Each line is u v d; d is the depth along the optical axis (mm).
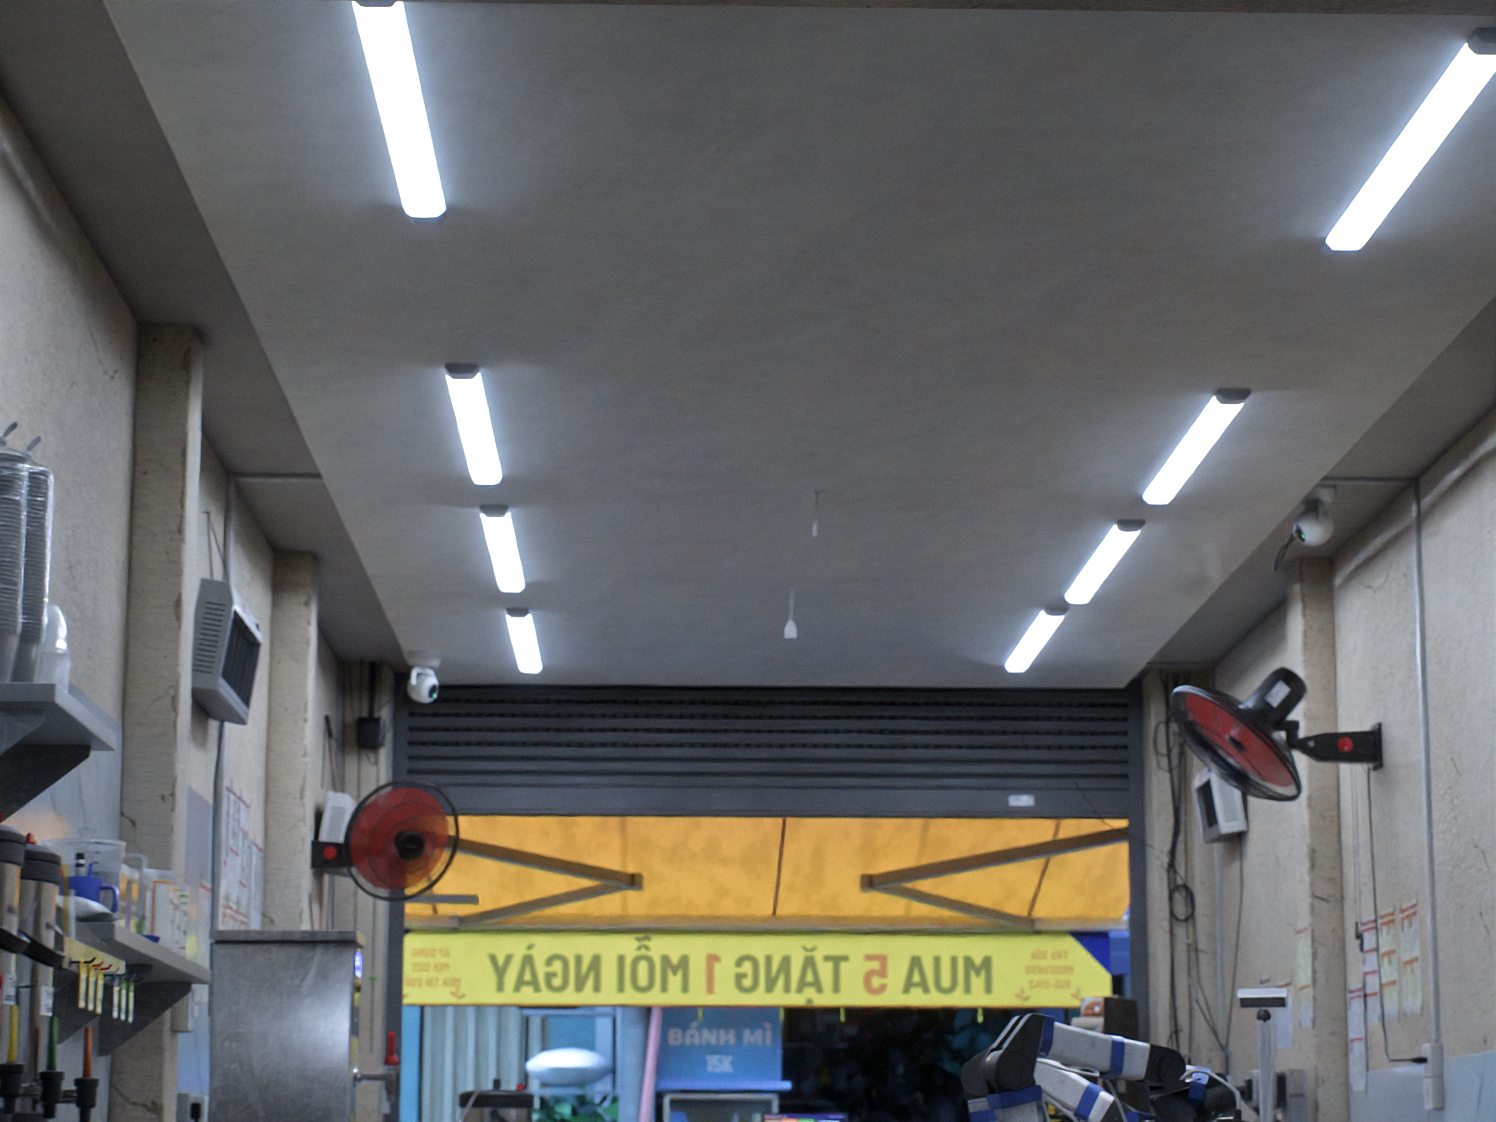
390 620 10471
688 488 8486
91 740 5443
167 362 7166
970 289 6602
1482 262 6402
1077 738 12123
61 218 6245
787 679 11670
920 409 7620
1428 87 5386
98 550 6689
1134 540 9155
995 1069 4921
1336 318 6816
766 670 11468
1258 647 10986
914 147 5702
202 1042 8267
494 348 7073
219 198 6004
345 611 10747
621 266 6442
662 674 11562
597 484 8440
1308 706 9716
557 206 6049
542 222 6149
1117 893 13454
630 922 13640
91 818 6607
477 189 5947
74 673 6423
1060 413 7656
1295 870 9824
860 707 12119
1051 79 5351
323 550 9718
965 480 8383
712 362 7190
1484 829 7982
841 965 13674
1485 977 7962
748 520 8891
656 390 7443
